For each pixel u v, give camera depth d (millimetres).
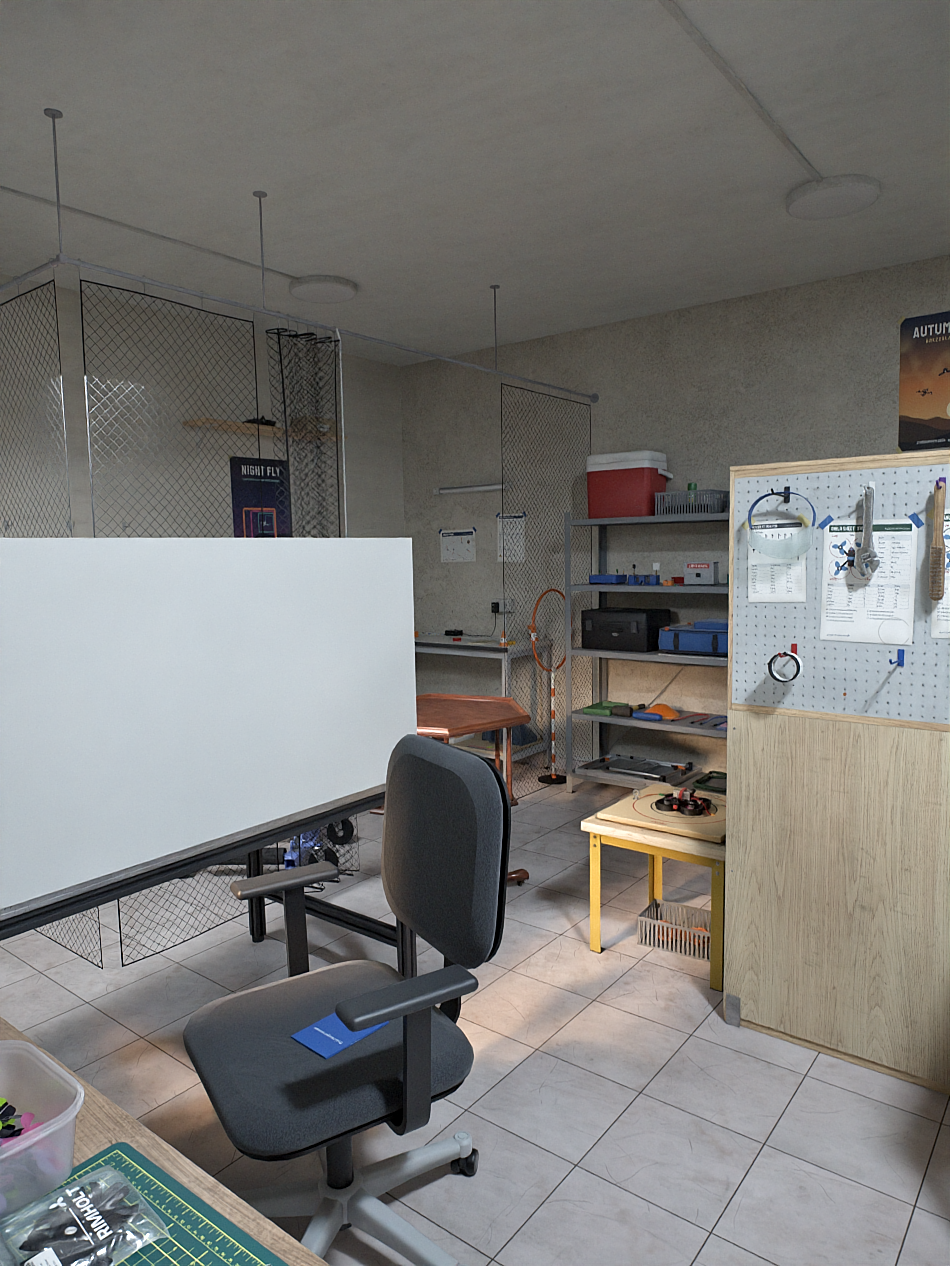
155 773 1744
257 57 2094
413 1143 1889
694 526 4457
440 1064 1442
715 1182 1752
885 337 3806
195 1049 1508
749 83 2255
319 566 2074
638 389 4583
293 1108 1325
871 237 3410
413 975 2458
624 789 4654
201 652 1818
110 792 1667
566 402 4870
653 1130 1915
